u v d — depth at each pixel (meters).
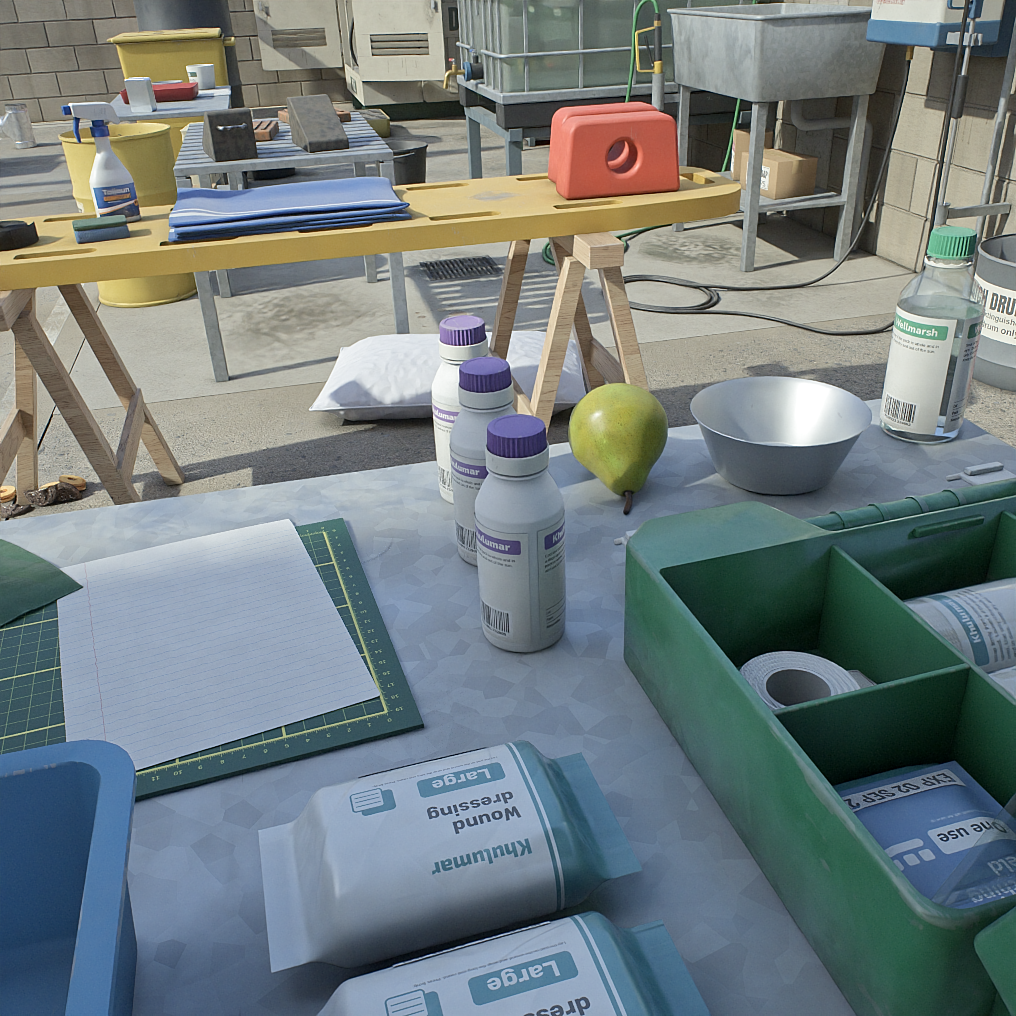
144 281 3.626
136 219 1.956
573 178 1.950
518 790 0.378
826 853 0.338
